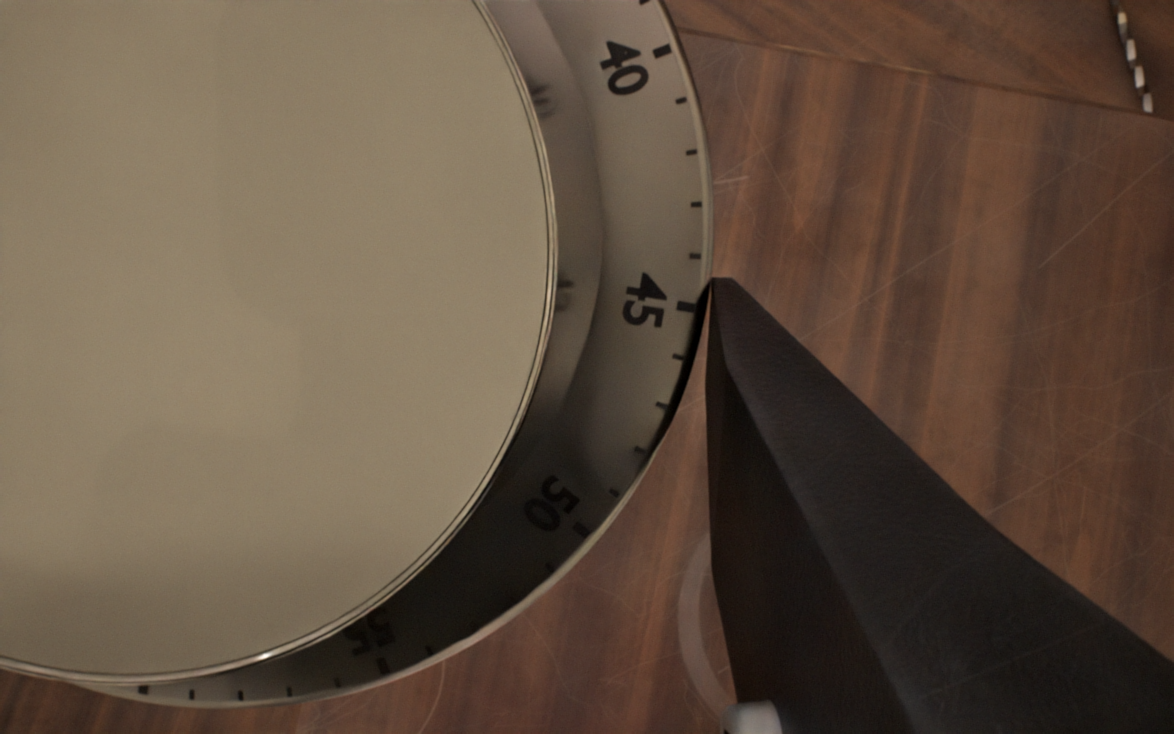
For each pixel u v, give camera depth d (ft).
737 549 0.366
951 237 1.327
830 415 0.341
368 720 1.259
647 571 1.279
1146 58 2.374
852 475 0.319
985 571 0.288
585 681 1.265
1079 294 1.319
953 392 1.305
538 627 1.272
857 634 0.277
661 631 1.272
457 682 1.264
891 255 1.324
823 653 0.300
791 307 1.316
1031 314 1.316
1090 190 1.334
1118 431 1.301
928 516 0.305
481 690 1.263
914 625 0.273
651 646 1.270
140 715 2.207
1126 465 1.296
